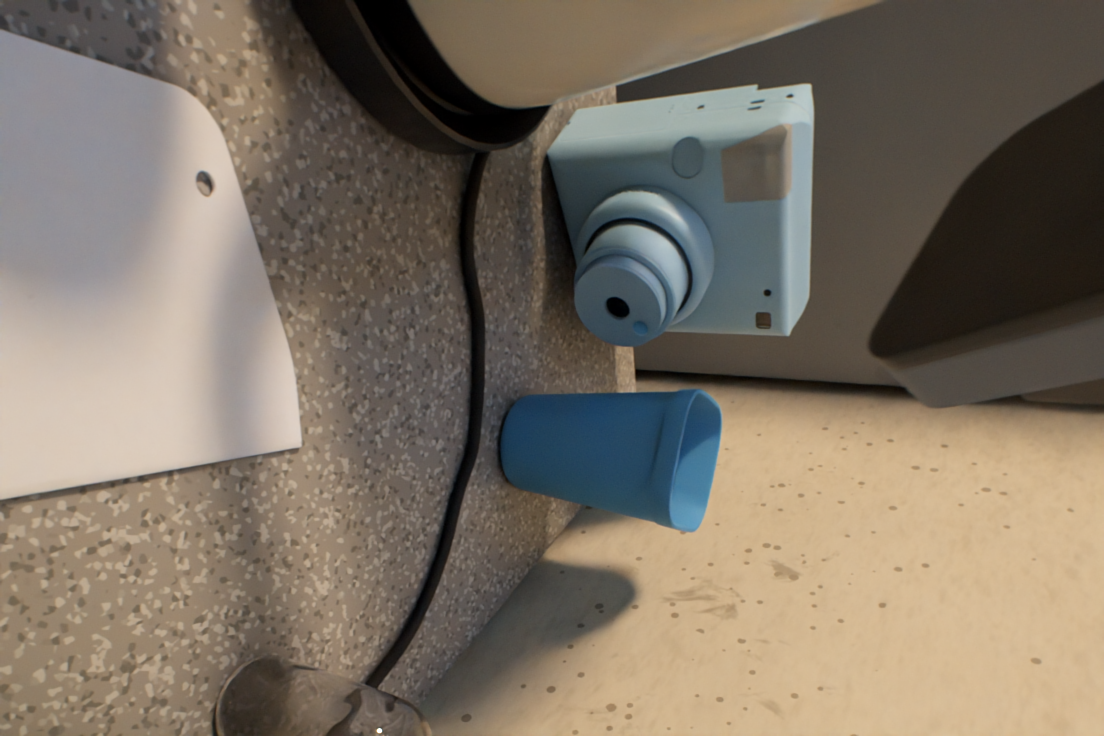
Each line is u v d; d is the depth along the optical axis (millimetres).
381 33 228
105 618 206
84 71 171
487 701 364
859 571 390
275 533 254
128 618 212
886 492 440
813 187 466
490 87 241
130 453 200
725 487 474
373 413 283
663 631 380
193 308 207
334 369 261
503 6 206
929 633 347
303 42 221
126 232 186
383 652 321
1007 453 449
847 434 499
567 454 339
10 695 189
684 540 438
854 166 448
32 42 161
